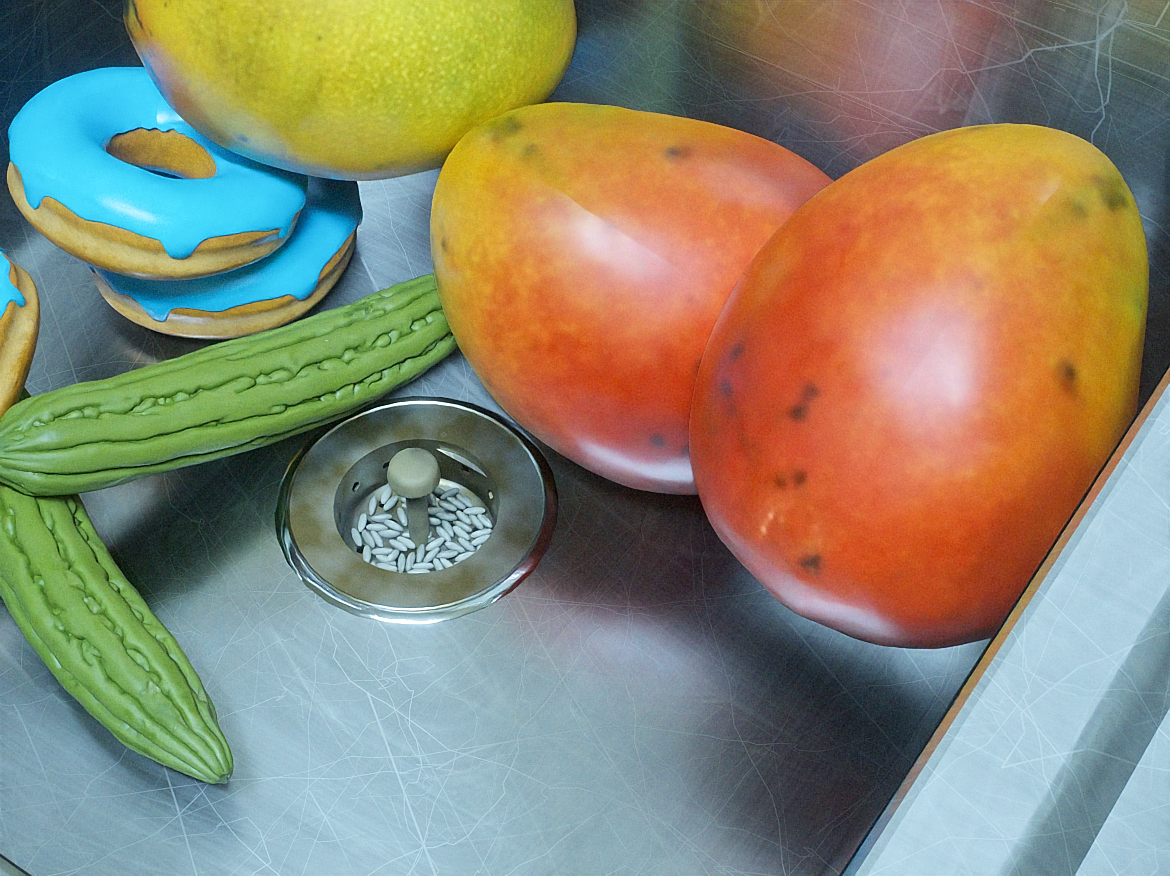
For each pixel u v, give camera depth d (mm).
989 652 413
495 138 612
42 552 613
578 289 594
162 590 648
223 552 657
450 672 630
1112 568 423
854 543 517
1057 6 572
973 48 598
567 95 711
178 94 639
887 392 508
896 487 509
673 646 636
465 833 595
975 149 529
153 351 710
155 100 688
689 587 650
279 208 665
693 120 629
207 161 690
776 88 653
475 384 702
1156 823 393
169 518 665
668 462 619
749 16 640
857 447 511
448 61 618
